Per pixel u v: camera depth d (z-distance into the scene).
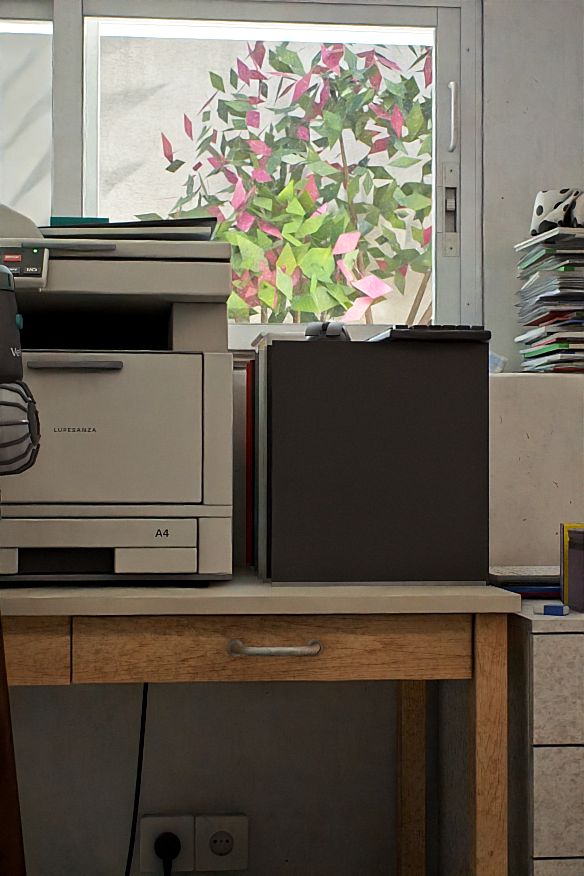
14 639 1.855
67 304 2.134
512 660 1.982
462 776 2.276
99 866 2.445
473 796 1.911
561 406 2.537
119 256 2.013
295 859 2.476
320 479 2.017
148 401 1.985
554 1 2.923
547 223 2.627
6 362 1.767
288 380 2.016
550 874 1.882
